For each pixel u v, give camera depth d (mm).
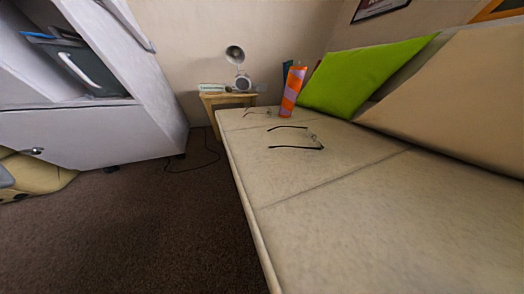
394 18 613
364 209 168
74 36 327
